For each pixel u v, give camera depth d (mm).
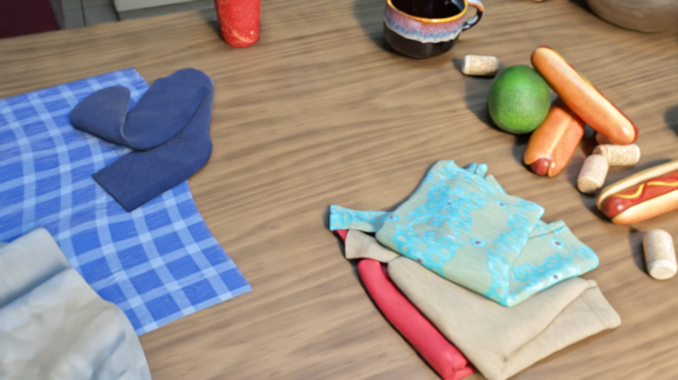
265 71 672
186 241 487
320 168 561
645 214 509
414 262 455
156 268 466
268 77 664
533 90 571
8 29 1917
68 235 476
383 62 698
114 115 553
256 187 538
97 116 553
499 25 777
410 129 610
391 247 467
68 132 577
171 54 687
